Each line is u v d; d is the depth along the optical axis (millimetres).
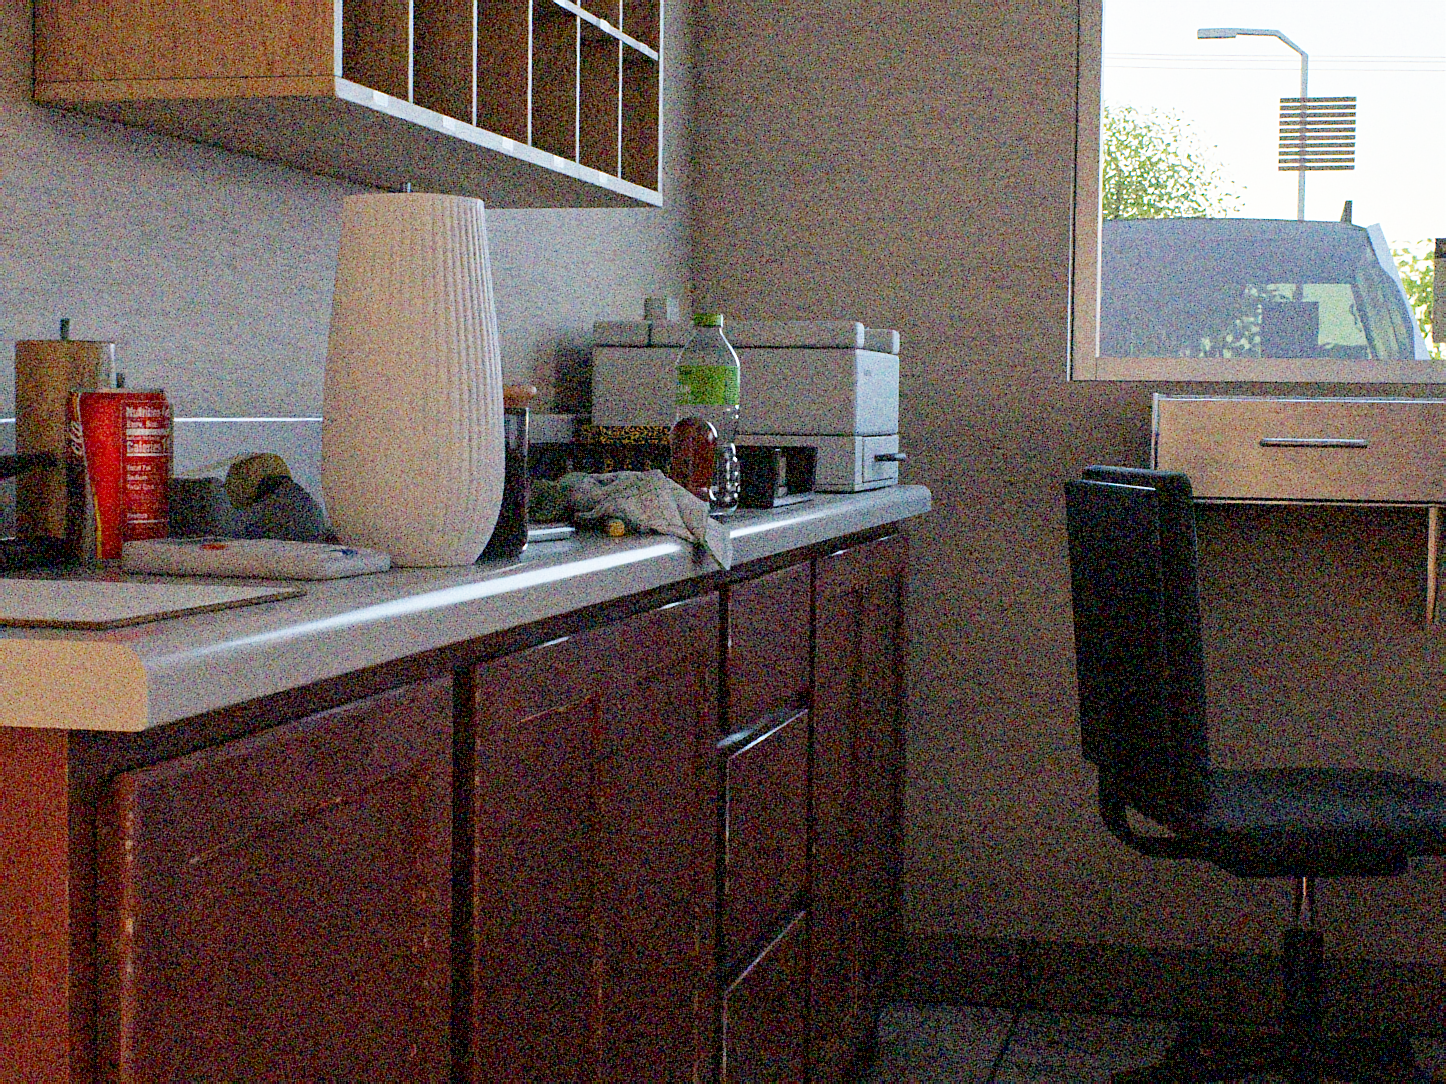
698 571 2090
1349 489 3396
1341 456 3396
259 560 1470
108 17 1823
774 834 2565
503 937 1682
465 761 1603
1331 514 3711
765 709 2508
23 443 1618
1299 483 3411
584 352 3325
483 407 1594
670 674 2133
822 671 2818
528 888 1737
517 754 1704
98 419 1557
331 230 2428
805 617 2707
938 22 3811
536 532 1895
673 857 2160
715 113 3901
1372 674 3709
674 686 2149
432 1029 1521
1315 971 3193
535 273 3097
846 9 3844
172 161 2076
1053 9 3769
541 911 1769
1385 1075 3152
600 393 3160
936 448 3846
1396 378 3746
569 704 1808
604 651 1892
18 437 1623
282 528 1758
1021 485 3818
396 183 2478
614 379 3155
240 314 2220
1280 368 3786
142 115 1917
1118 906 3817
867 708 3145
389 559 1546
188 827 1169
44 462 1564
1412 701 3698
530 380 3088
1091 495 3201
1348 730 3722
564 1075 1838
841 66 3850
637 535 2023
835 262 3869
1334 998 3740
